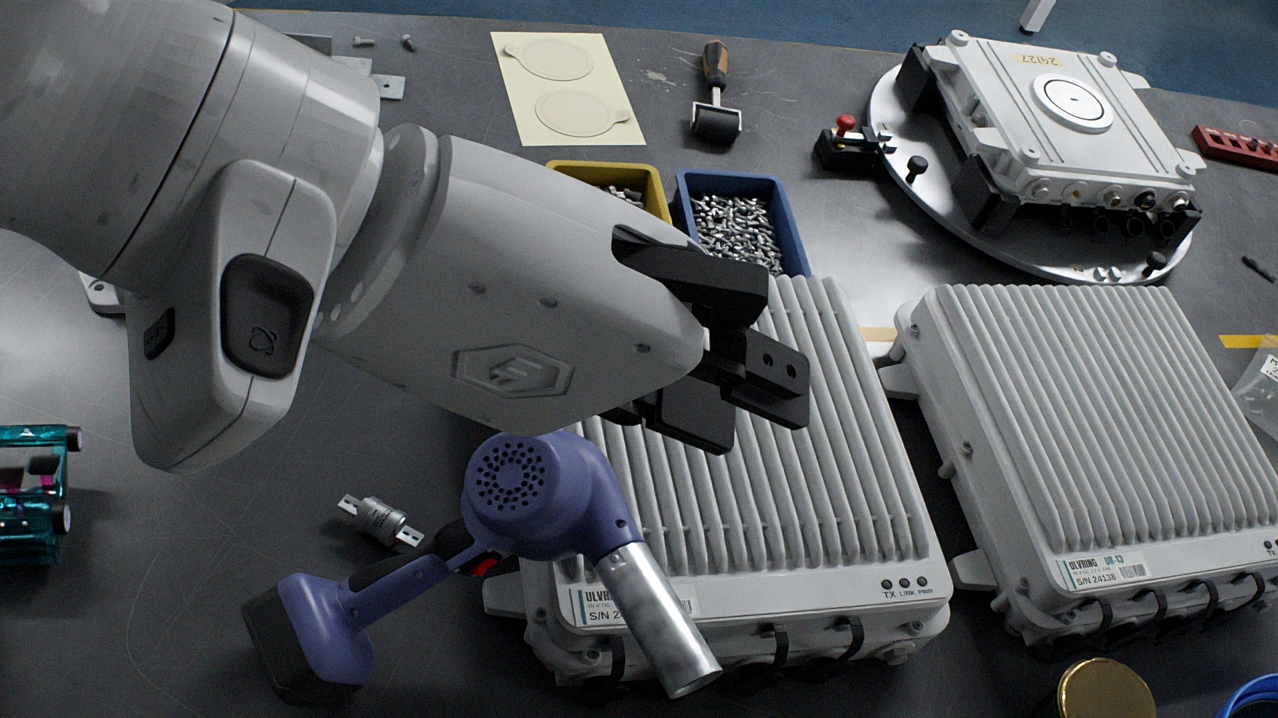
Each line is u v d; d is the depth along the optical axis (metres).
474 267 0.301
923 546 0.788
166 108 0.253
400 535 0.793
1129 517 0.839
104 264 0.272
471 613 0.783
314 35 1.088
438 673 0.749
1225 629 0.906
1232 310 1.197
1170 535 0.848
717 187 1.108
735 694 0.784
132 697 0.688
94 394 0.828
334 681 0.674
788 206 1.085
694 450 0.796
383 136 0.344
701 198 1.112
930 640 0.844
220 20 0.270
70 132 0.246
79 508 0.765
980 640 0.853
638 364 0.340
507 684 0.754
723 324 0.356
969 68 1.180
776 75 1.288
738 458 0.796
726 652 0.750
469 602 0.788
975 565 0.872
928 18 3.138
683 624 0.638
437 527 0.822
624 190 1.077
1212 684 0.867
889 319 1.062
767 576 0.754
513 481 0.653
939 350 0.948
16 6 0.230
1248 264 1.264
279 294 0.266
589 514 0.671
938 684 0.820
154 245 0.267
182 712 0.690
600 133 1.148
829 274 1.084
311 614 0.676
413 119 1.107
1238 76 3.415
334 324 0.311
